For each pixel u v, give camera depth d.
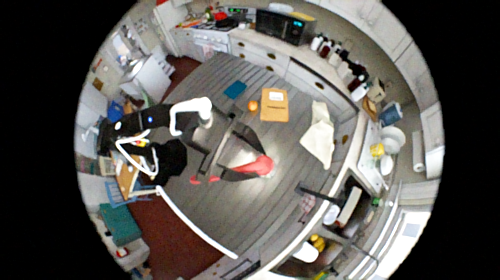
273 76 0.666
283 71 0.962
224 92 0.610
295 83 1.007
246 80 0.650
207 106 0.054
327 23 0.568
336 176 0.561
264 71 0.673
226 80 0.646
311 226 0.475
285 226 0.683
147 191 0.948
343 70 0.659
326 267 0.378
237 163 0.538
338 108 0.867
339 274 0.258
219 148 0.189
